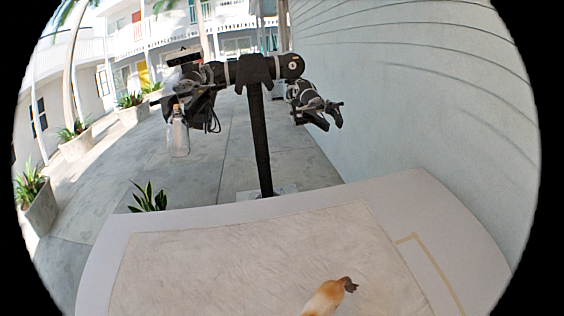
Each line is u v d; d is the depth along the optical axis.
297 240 0.543
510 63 0.224
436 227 0.489
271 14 5.852
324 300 0.275
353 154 1.705
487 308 0.148
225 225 0.611
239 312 0.366
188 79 0.401
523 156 0.256
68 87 2.815
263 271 0.463
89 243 1.334
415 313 0.288
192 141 3.296
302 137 3.042
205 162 2.614
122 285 0.388
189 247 0.535
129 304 0.340
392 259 0.438
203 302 0.384
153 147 3.264
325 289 0.292
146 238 0.558
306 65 2.698
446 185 0.706
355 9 1.153
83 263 1.099
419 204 0.591
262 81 0.751
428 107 0.775
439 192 0.620
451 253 0.392
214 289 0.418
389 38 0.920
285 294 0.403
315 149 2.677
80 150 3.311
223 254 0.514
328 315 0.261
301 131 3.248
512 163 0.322
